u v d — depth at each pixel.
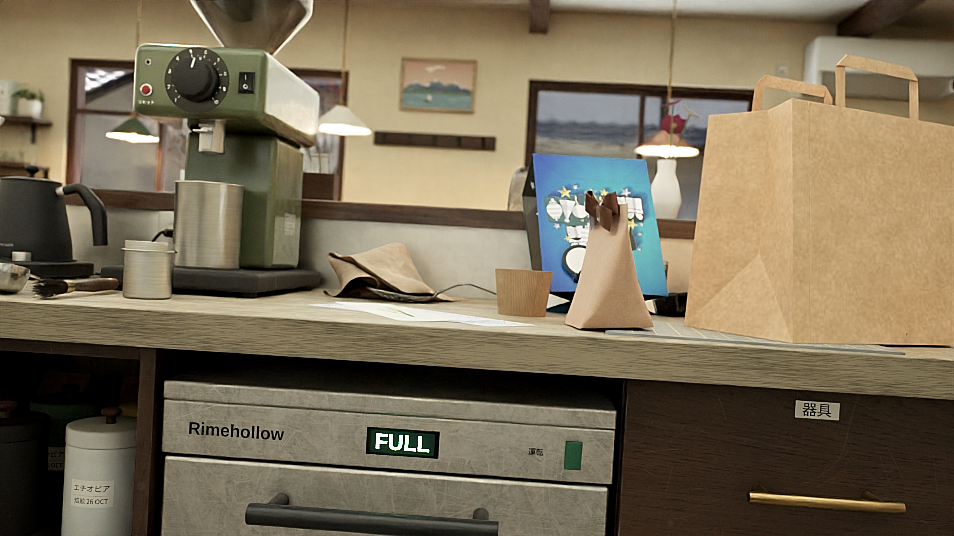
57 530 0.987
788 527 0.850
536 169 1.224
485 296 1.450
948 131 0.964
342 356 0.839
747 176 0.955
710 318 0.974
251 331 0.844
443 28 4.930
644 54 4.865
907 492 0.843
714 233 0.984
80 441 0.934
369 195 4.968
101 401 1.109
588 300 0.901
